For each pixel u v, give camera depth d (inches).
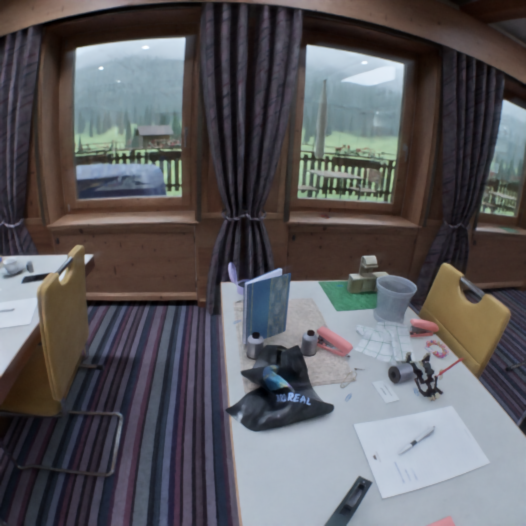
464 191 91.37
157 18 71.46
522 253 114.87
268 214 93.40
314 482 21.88
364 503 19.79
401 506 19.12
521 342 85.91
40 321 31.93
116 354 77.46
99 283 94.85
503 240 110.21
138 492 43.81
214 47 69.83
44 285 31.64
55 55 70.61
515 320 99.20
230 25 68.52
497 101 80.44
